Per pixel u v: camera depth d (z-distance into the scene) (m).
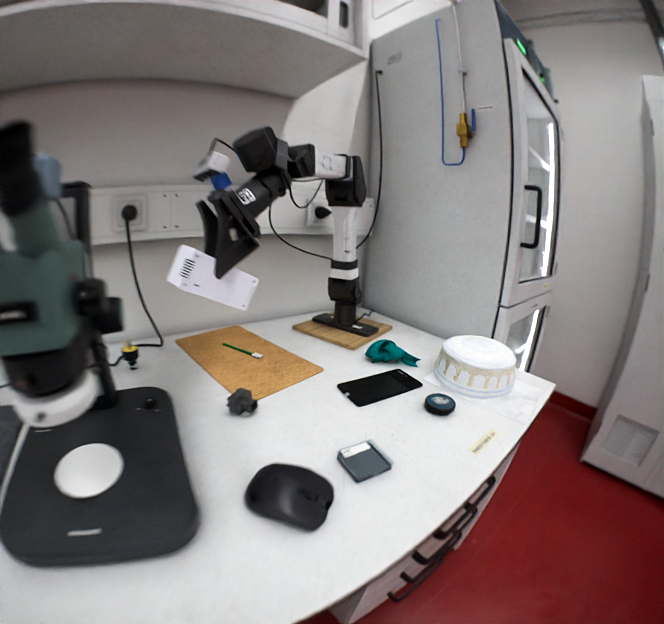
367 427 0.435
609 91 0.879
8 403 0.330
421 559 0.403
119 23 0.274
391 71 0.808
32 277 0.151
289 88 0.687
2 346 0.142
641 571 0.304
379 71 0.837
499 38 0.472
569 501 0.814
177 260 0.399
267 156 0.410
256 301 0.888
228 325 0.854
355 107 0.893
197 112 0.632
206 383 0.533
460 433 0.409
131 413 0.365
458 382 0.523
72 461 0.243
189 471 0.317
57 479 0.209
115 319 0.309
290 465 0.309
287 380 0.564
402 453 0.375
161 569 0.177
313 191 0.818
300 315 0.974
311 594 0.178
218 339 0.739
